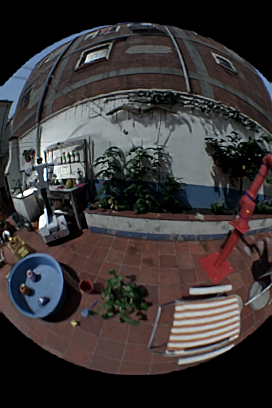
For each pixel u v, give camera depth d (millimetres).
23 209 1706
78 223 1833
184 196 1939
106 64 999
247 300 354
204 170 1698
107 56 833
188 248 1490
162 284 974
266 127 849
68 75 1067
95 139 1754
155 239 1715
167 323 510
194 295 763
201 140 1508
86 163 1944
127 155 1808
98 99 1417
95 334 354
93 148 1824
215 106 1061
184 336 227
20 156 2093
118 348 237
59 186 1840
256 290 360
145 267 1224
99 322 502
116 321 545
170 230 1615
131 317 603
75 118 1600
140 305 673
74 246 1469
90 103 1457
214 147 1427
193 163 1691
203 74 853
